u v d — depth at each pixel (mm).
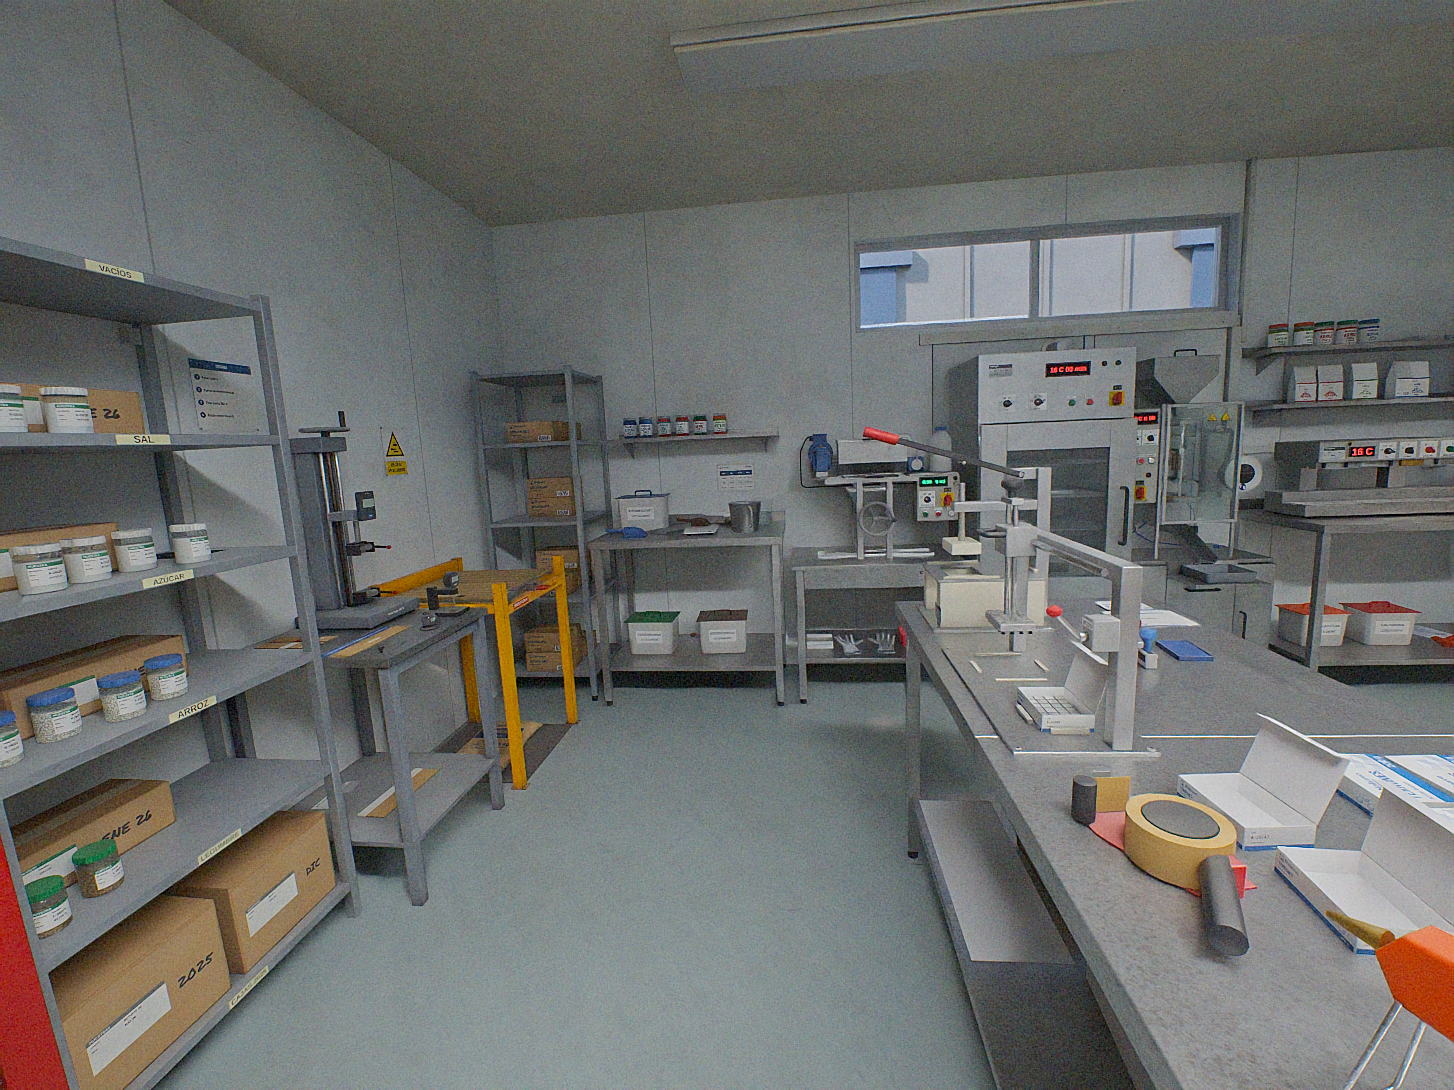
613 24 1930
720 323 3541
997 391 2867
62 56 1461
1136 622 912
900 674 3555
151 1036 1264
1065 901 674
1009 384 2857
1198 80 2372
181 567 1383
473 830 2248
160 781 1476
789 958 1621
